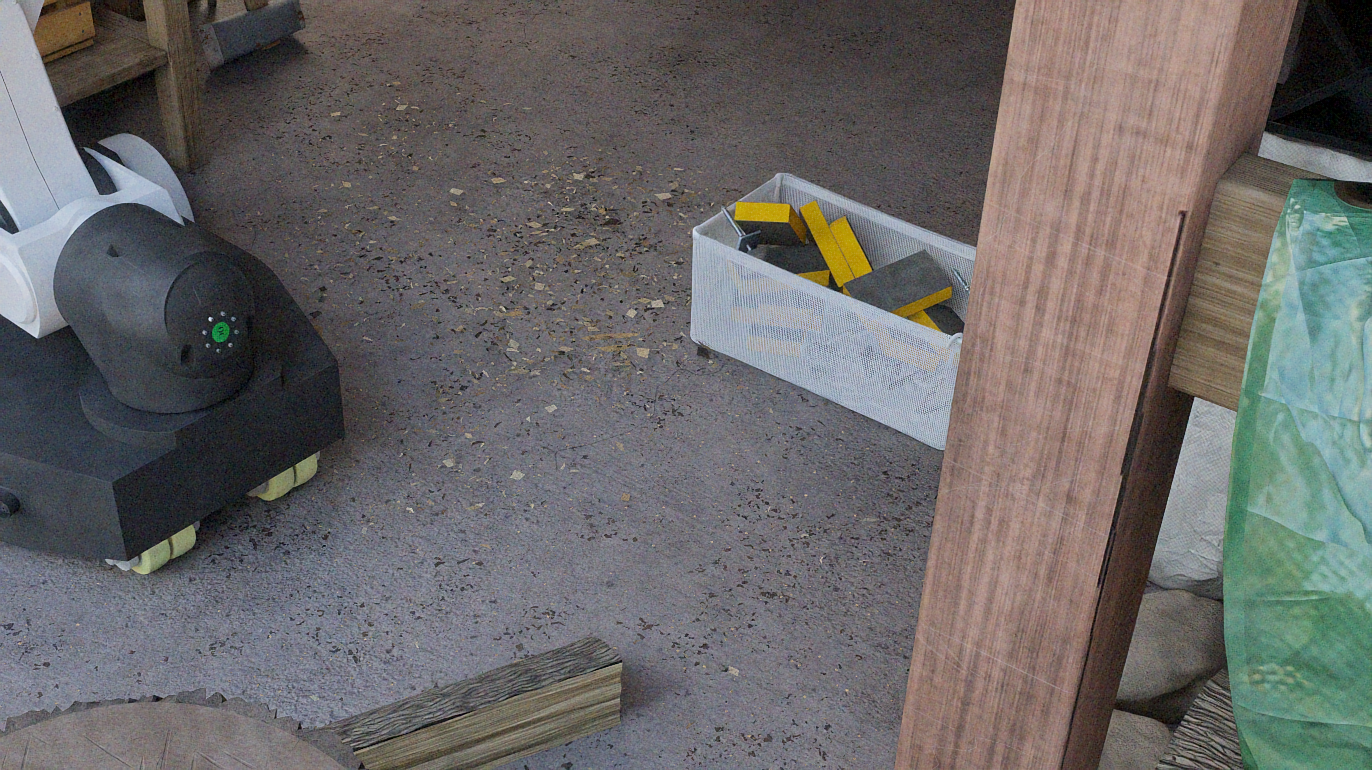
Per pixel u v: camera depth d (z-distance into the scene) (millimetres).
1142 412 485
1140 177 449
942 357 2096
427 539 1876
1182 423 535
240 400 1765
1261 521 444
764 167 2633
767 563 1864
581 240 2428
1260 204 452
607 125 2733
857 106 2826
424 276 2331
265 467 1836
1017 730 572
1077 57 443
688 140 2700
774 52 2993
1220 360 481
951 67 2969
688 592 1820
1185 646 1651
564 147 2664
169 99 2486
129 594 1785
